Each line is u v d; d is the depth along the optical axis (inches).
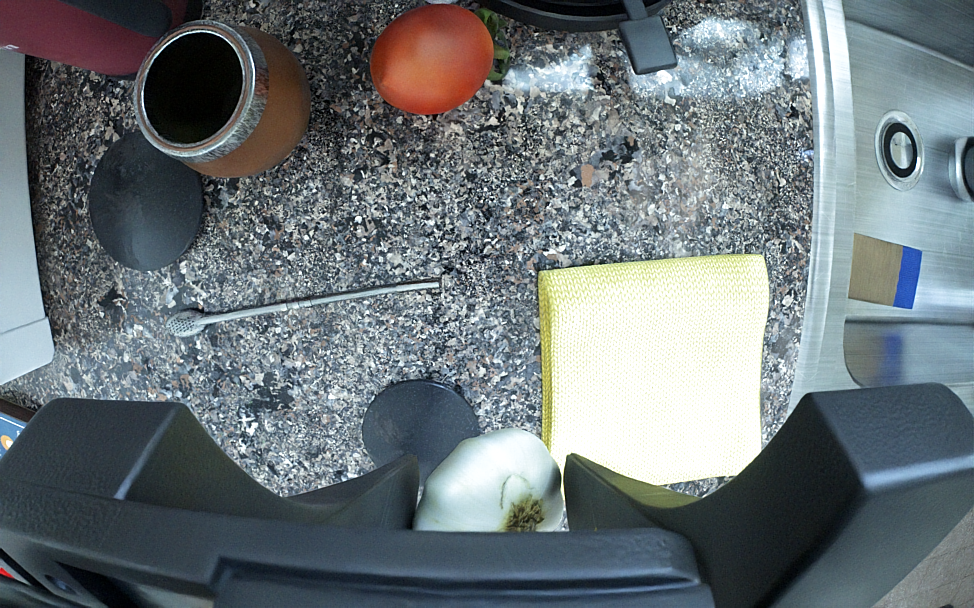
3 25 6.12
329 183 11.38
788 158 9.23
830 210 9.18
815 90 8.49
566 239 10.83
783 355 10.51
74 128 12.00
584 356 10.94
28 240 12.19
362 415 12.85
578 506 4.61
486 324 11.68
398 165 11.01
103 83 11.51
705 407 10.87
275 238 11.95
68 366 14.18
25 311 12.21
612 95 9.74
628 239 10.57
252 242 12.07
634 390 11.09
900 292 14.58
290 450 13.51
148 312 13.12
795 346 10.39
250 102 7.78
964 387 9.25
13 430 14.38
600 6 8.67
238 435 13.67
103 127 11.86
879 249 14.42
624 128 9.90
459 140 10.63
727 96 9.18
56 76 11.64
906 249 14.06
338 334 12.35
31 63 11.64
